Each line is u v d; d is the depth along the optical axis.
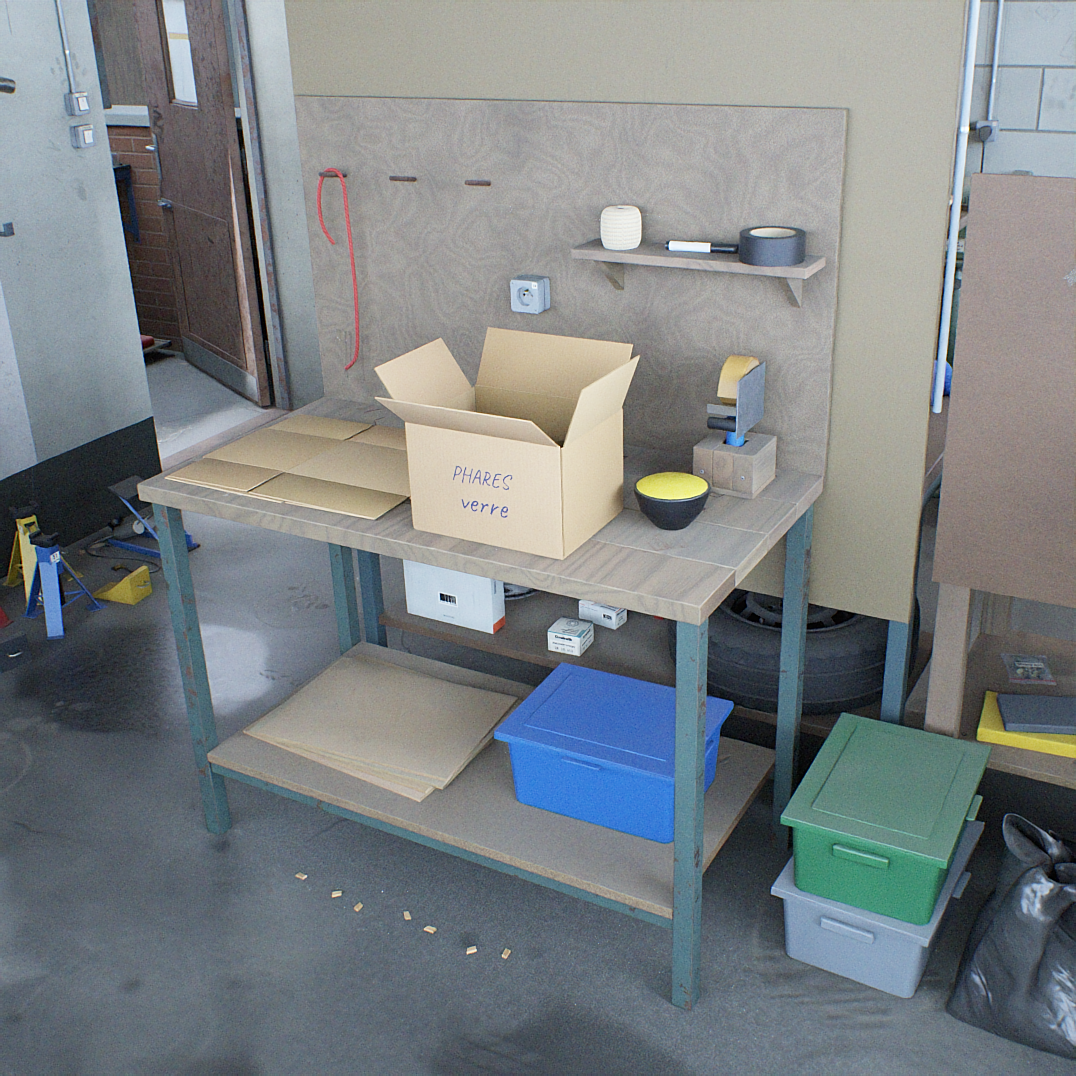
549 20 2.415
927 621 3.688
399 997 2.421
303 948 2.550
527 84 2.486
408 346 2.839
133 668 3.594
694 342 2.493
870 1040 2.286
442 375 2.336
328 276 2.876
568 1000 2.400
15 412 4.091
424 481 2.240
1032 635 3.027
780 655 2.596
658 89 2.361
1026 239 2.147
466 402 2.373
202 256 5.756
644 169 2.409
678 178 2.383
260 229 5.317
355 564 4.164
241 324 5.573
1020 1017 2.197
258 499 2.451
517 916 2.616
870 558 2.505
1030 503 2.312
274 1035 2.344
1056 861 2.221
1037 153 4.217
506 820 2.545
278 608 3.899
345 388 2.975
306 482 2.492
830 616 2.927
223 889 2.721
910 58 2.127
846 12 2.149
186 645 2.690
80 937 2.598
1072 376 2.193
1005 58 4.157
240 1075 2.261
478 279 2.683
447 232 2.677
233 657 3.632
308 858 2.807
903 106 2.161
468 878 2.729
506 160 2.545
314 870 2.769
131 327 4.451
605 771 2.444
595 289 2.556
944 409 2.758
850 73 2.183
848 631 2.799
